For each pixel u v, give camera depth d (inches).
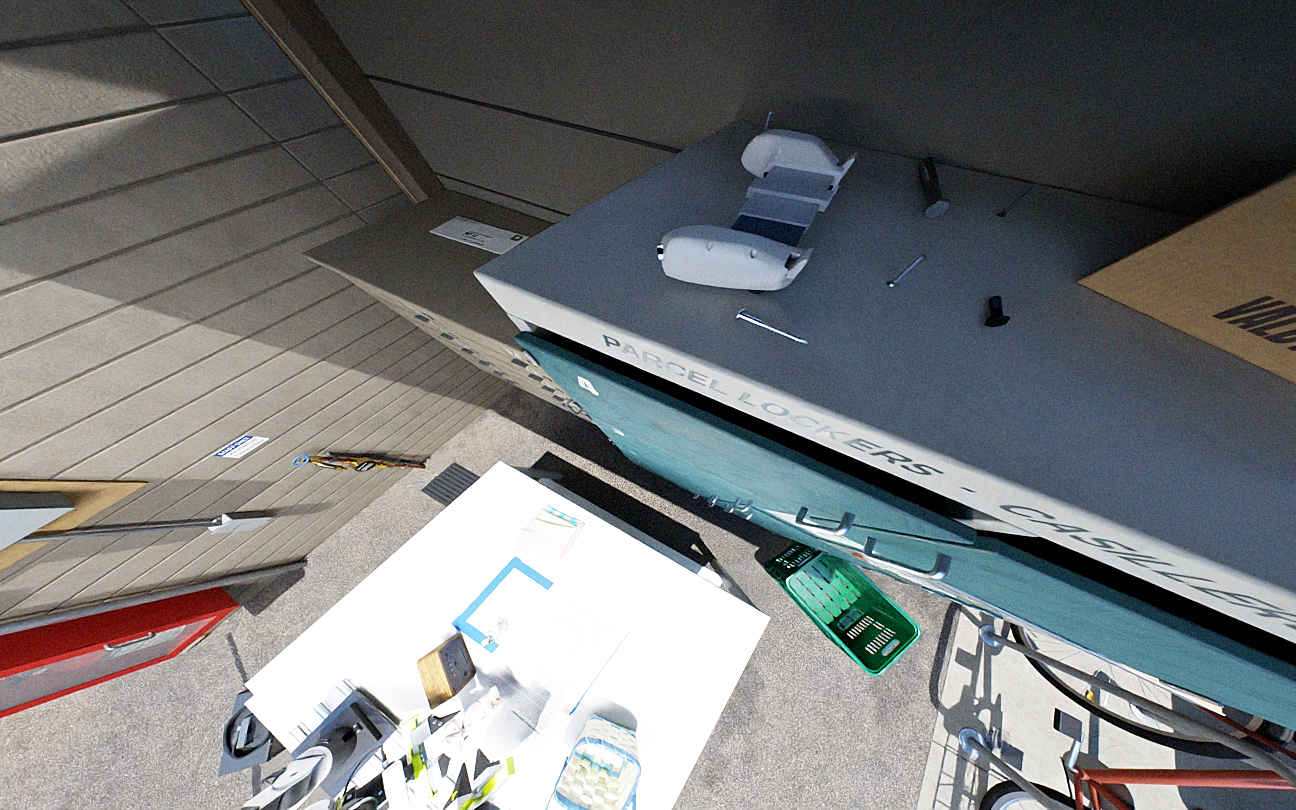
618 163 20.71
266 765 47.58
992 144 12.30
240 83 25.28
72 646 36.06
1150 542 5.71
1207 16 8.42
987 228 10.80
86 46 20.24
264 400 40.27
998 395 7.21
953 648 56.46
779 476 11.72
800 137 10.15
